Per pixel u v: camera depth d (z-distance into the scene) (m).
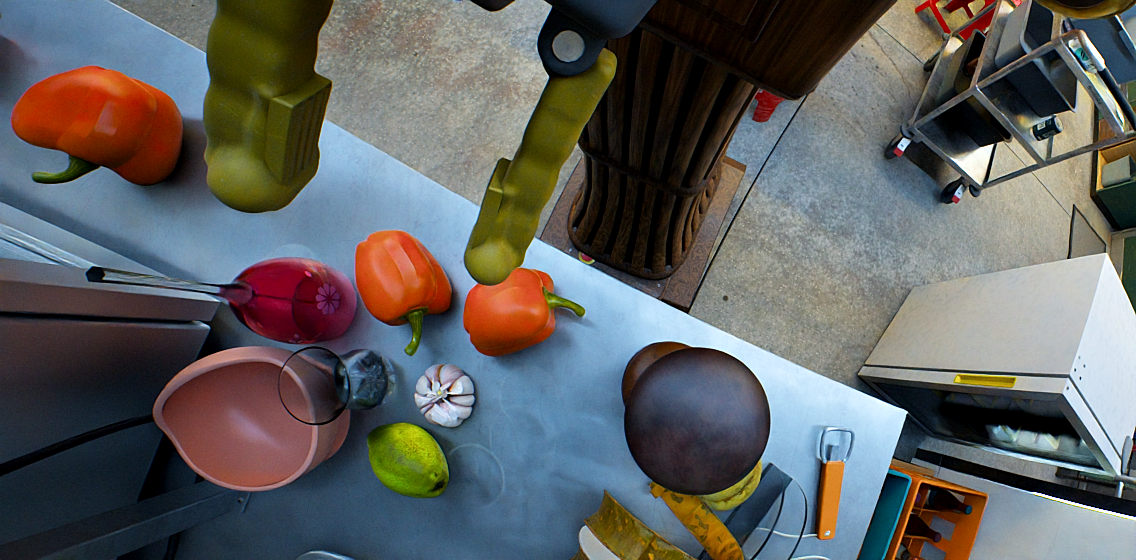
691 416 0.172
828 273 1.463
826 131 1.489
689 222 0.856
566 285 0.329
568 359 0.326
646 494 0.358
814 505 0.468
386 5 0.555
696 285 1.066
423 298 0.212
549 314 0.275
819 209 1.455
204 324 0.105
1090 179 2.843
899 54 1.747
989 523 1.152
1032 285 1.121
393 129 0.627
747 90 0.383
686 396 0.172
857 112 1.580
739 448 0.185
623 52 0.317
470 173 0.782
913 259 1.700
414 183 0.233
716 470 0.178
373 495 0.194
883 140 1.650
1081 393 0.852
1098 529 0.881
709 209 1.095
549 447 0.307
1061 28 0.964
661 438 0.164
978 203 1.979
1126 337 1.029
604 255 0.850
